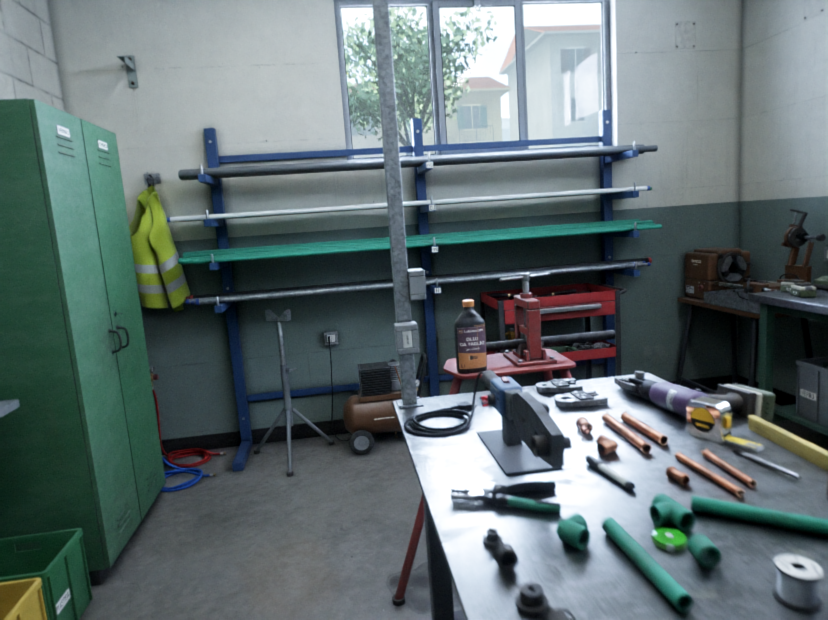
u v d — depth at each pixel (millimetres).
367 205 3407
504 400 1281
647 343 4117
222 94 3482
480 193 3792
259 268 3657
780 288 3126
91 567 2338
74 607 2116
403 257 1574
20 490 2255
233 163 3547
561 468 1174
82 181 2417
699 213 4035
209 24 3418
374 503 2889
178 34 3402
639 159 3916
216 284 3633
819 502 979
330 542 2561
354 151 3611
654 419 1408
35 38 3093
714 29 3863
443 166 3733
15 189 2104
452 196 3769
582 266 3759
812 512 950
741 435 1277
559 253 3928
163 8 3371
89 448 2272
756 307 3285
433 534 1632
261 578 2331
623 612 747
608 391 1645
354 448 3492
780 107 3624
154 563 2493
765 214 3831
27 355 2189
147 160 3474
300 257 3684
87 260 2396
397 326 1554
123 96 3406
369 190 3687
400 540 2538
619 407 1508
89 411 2288
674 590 748
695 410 1277
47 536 2204
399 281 1582
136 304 2928
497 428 1421
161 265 3427
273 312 3710
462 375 1917
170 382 3678
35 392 2212
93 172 2539
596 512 997
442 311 3868
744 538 891
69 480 2277
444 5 3644
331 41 3529
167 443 3725
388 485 3076
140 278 3425
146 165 3477
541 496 1067
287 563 2423
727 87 3934
